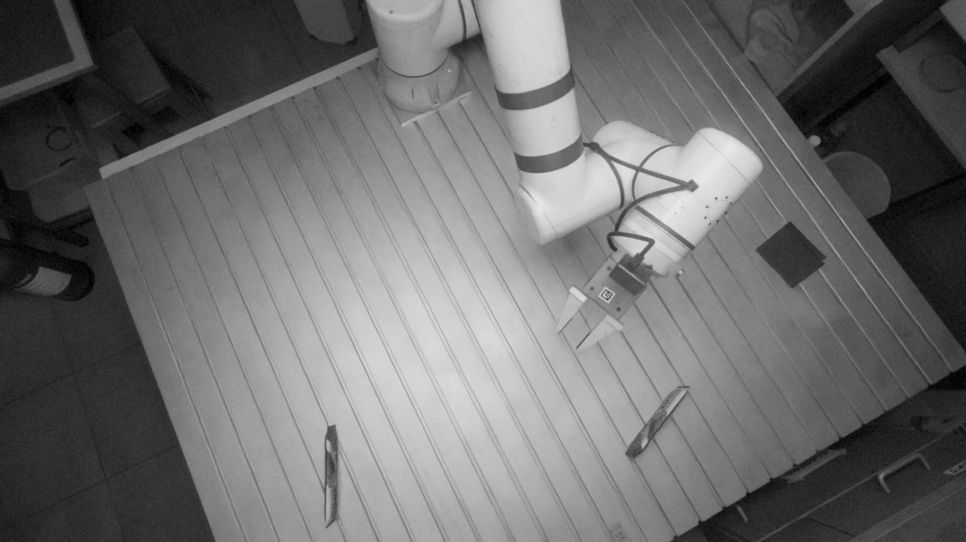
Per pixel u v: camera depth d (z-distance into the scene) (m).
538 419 1.037
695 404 1.051
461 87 1.195
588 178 0.705
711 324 1.086
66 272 1.724
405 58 1.014
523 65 0.579
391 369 1.058
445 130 1.200
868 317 1.092
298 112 1.194
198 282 1.098
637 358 1.070
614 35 1.250
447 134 1.198
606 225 1.136
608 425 1.036
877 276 1.113
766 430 1.036
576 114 0.645
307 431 1.029
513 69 0.585
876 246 1.129
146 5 2.124
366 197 1.147
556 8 0.560
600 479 1.012
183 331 1.073
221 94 2.032
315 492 1.002
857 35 1.089
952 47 1.083
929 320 1.092
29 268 1.582
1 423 1.735
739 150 0.608
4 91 1.192
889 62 1.076
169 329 1.074
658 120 1.204
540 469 1.027
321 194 1.147
